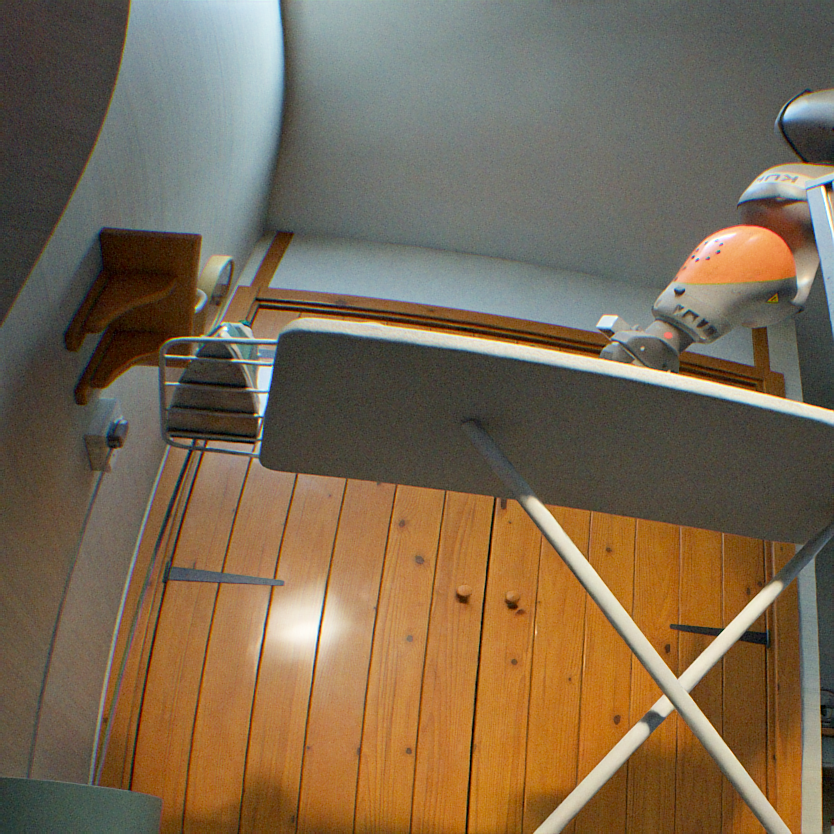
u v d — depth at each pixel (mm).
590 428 1053
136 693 1842
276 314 2133
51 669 1319
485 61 1559
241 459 2029
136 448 1606
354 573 2074
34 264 700
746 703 2360
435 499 2184
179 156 1030
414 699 2064
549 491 1239
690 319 1035
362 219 2174
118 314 931
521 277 2438
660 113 1740
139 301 939
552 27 1476
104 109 760
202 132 1099
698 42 1508
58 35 760
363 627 2056
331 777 1961
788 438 1063
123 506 1644
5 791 749
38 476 999
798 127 997
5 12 746
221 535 1979
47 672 1122
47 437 981
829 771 3001
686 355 2538
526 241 2342
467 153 1895
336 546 2072
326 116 1703
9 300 685
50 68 749
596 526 2322
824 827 3198
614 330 1078
